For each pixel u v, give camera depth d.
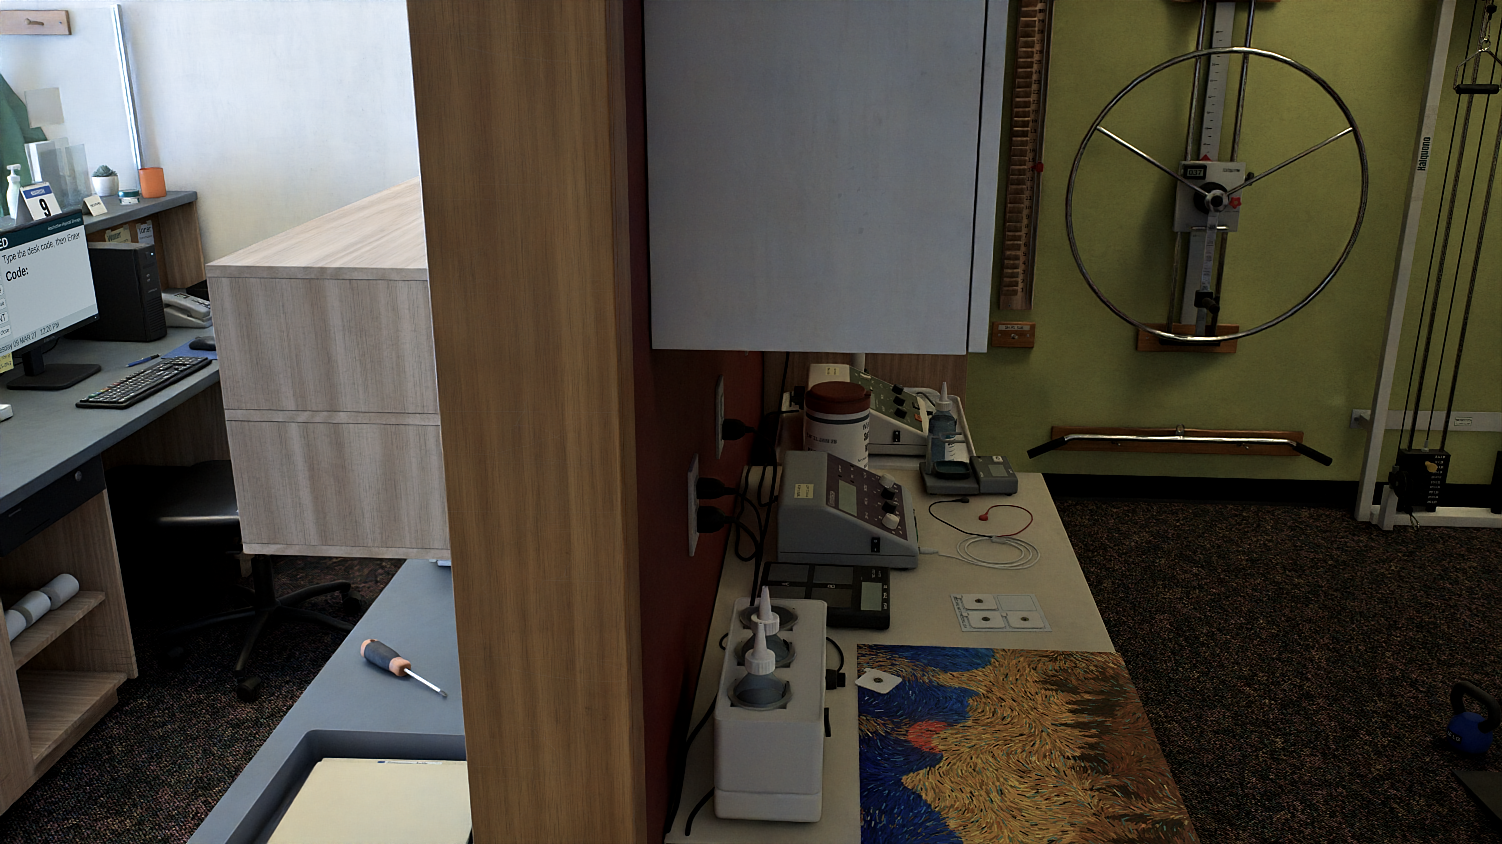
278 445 1.271
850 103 1.147
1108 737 1.605
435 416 1.249
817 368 2.877
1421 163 4.095
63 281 3.568
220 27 4.364
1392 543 4.311
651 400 1.253
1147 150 4.277
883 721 1.640
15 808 2.897
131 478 3.933
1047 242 4.397
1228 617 3.794
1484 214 4.144
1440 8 3.956
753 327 1.219
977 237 1.178
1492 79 4.018
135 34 4.392
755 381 2.884
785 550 2.069
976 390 4.582
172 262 4.622
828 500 2.073
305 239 1.344
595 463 1.010
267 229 4.578
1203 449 4.571
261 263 1.222
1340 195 4.279
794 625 1.594
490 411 1.003
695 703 1.685
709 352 1.818
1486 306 4.361
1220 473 4.616
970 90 1.136
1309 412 4.522
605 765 1.098
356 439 1.263
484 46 0.915
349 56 4.365
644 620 1.240
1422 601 3.896
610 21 0.920
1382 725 3.231
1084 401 4.567
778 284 1.204
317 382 1.246
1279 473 4.600
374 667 2.016
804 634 1.572
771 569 2.006
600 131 0.928
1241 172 4.196
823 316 1.210
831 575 1.985
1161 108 4.232
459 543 1.041
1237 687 3.409
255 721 3.245
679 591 1.523
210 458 3.911
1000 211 4.375
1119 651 3.596
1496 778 2.998
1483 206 4.144
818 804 1.413
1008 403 4.589
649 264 1.219
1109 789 1.500
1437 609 3.845
